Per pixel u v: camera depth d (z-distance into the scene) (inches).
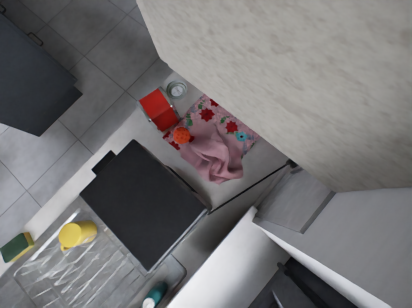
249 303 24.11
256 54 7.08
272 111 9.30
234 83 9.71
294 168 23.90
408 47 4.04
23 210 72.58
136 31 84.44
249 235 25.68
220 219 31.66
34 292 38.37
